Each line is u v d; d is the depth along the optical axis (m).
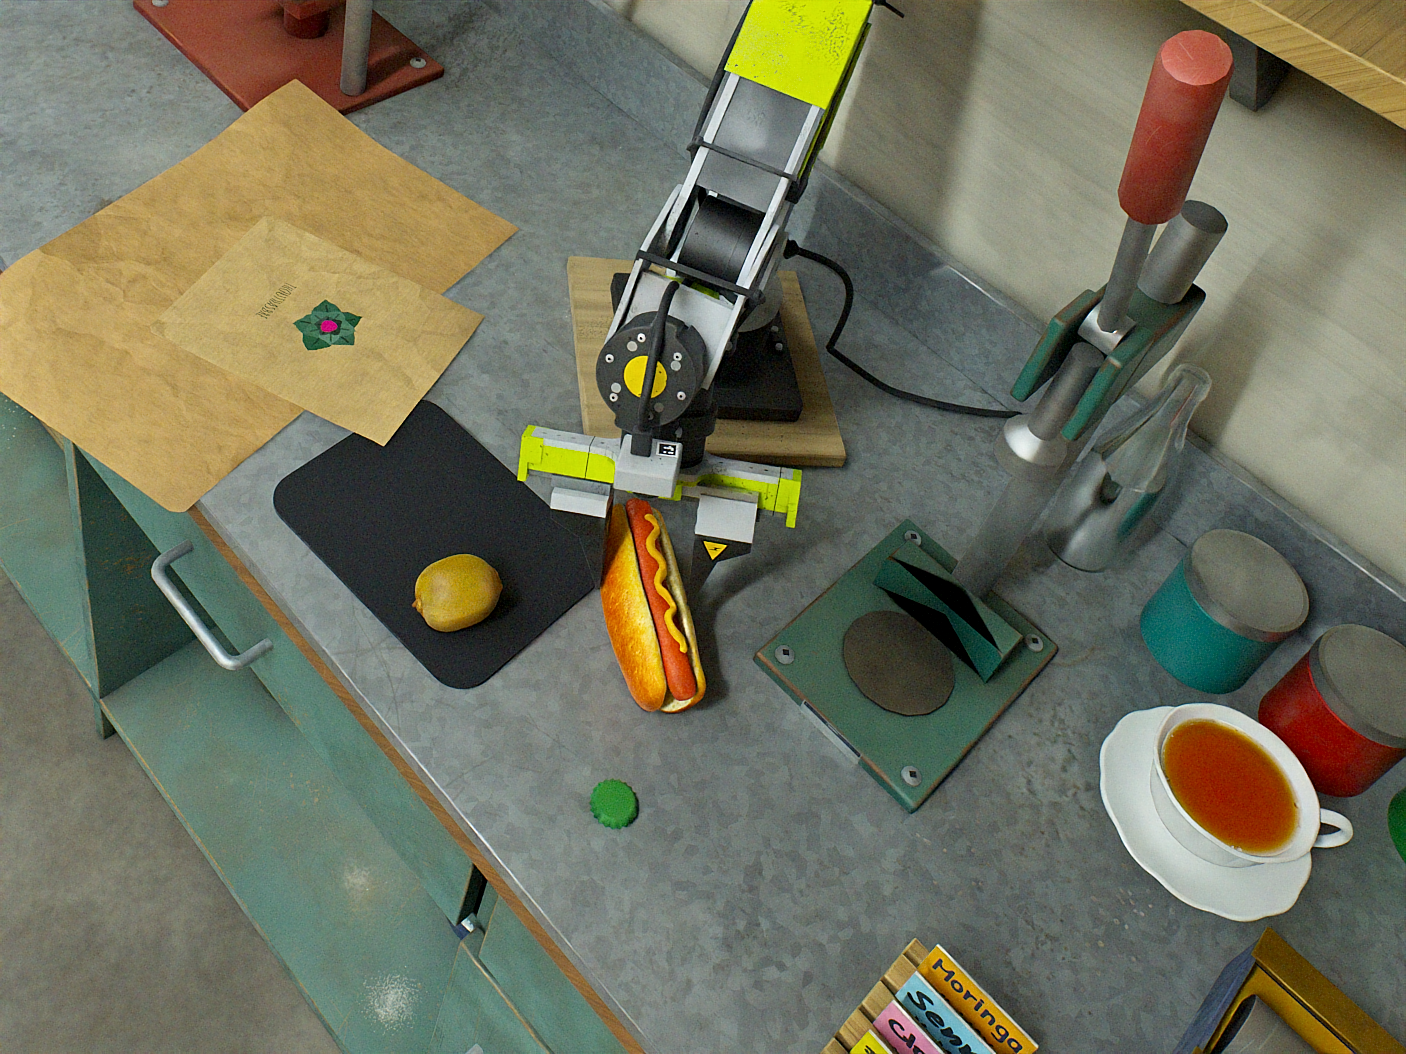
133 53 1.325
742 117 0.870
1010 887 0.864
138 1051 1.442
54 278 1.093
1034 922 0.850
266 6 1.400
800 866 0.850
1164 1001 0.828
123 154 1.217
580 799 0.857
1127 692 0.987
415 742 0.865
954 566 1.028
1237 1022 0.782
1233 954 0.857
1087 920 0.857
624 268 1.201
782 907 0.829
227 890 1.574
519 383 1.101
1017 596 1.032
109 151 1.217
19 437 1.859
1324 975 0.858
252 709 1.635
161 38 1.350
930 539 1.043
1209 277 1.015
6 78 1.265
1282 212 0.957
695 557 0.910
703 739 0.901
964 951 0.829
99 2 1.375
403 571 0.950
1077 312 0.735
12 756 1.643
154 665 1.654
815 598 0.999
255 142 1.247
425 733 0.871
